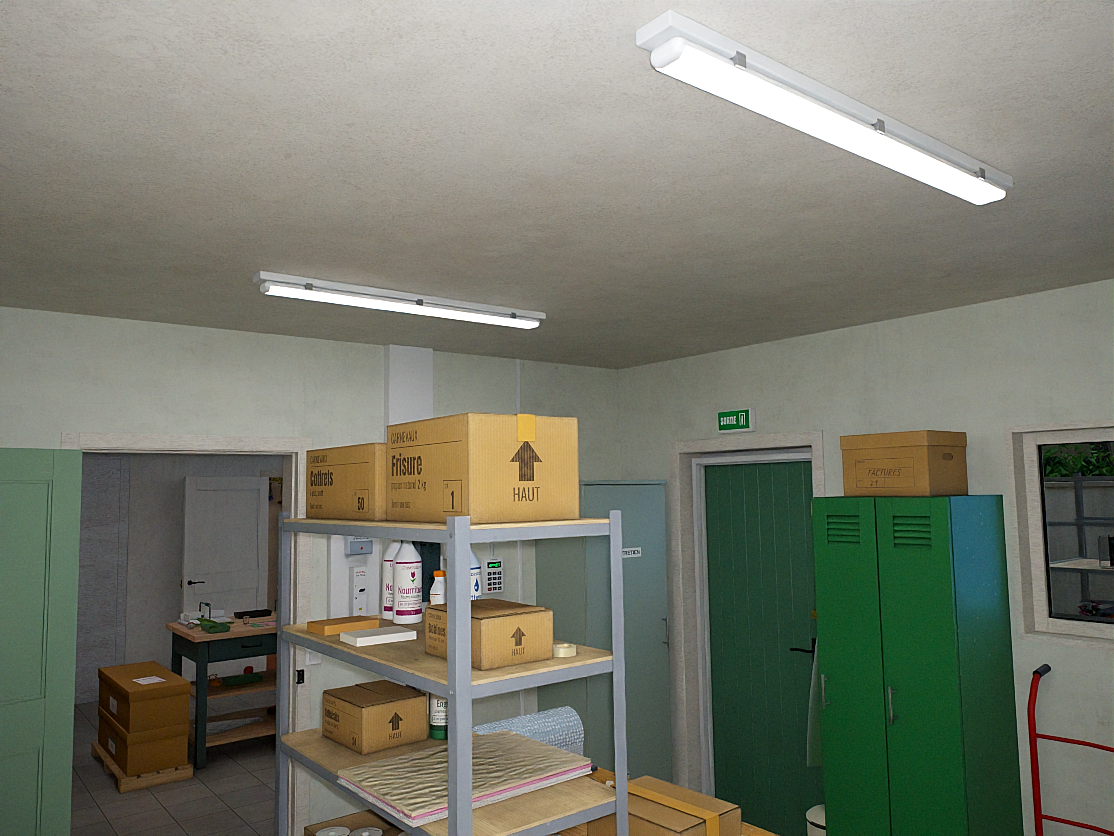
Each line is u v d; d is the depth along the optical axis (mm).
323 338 4029
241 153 1835
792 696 4308
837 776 3423
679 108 1654
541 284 3048
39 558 3185
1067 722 3171
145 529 7990
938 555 3129
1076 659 3156
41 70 1465
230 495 8357
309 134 1744
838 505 3470
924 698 3149
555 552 4593
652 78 1531
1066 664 3182
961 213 2329
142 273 2803
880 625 3304
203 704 5716
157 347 3582
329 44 1396
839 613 3446
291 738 2366
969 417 3509
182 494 8221
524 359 4781
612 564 1922
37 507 3191
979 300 3444
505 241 2515
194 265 2717
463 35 1376
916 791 3159
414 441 1974
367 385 4177
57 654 3201
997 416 3419
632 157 1895
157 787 5330
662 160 1915
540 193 2114
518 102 1617
